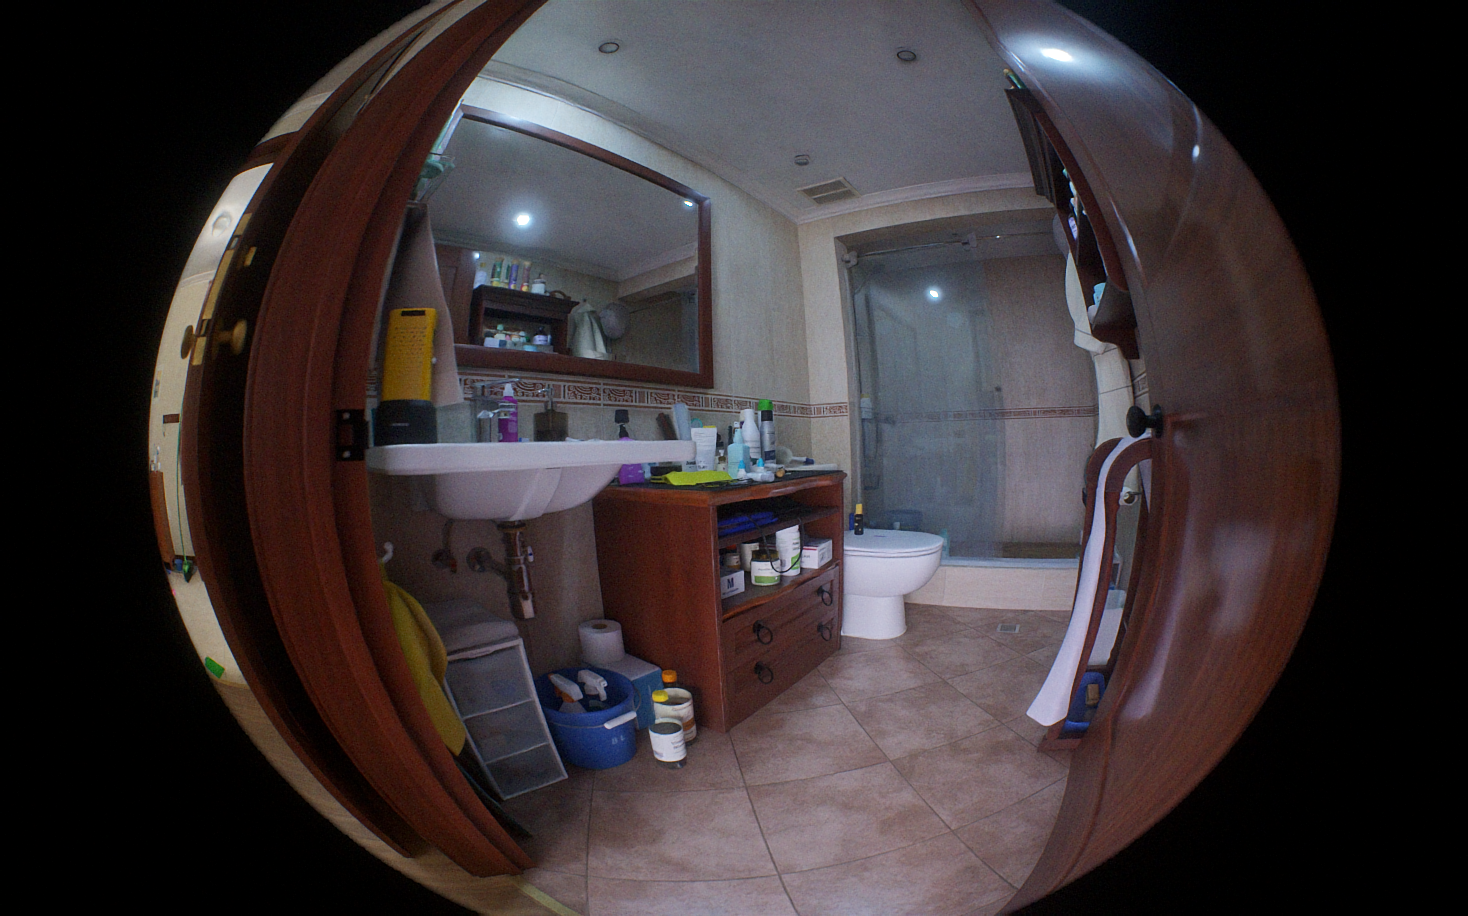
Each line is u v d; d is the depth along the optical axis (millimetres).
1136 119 199
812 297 2237
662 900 335
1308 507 81
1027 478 2609
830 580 1470
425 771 321
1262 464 183
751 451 1543
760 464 1242
